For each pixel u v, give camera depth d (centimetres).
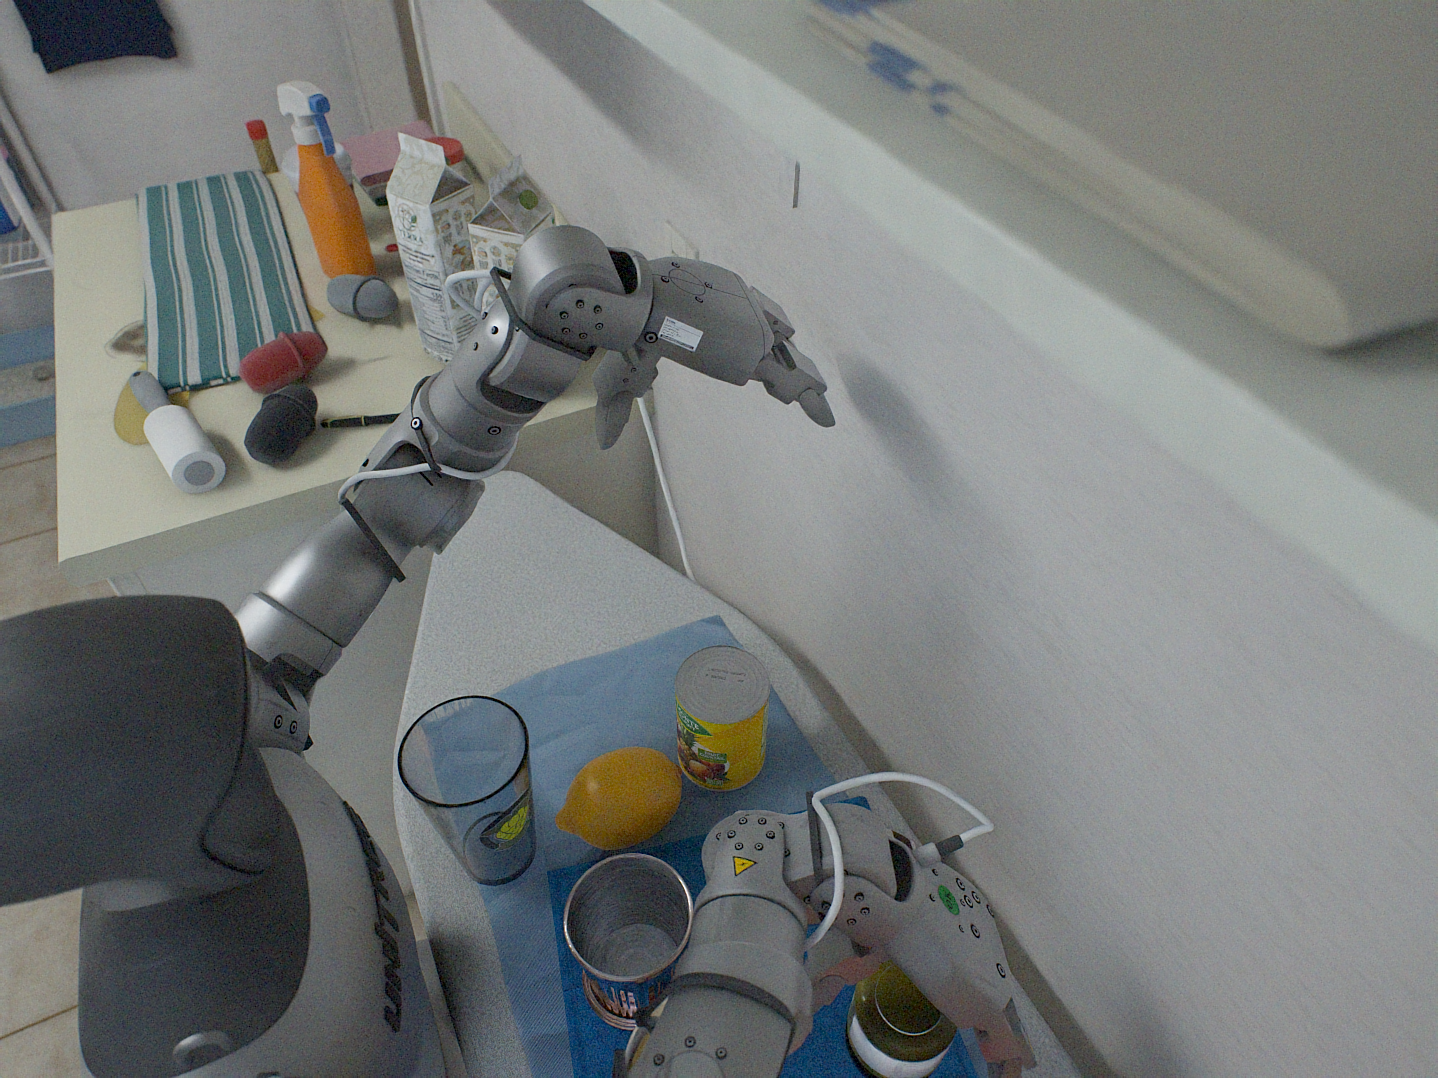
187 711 34.2
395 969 51.1
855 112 23.6
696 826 76.9
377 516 60.8
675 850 75.0
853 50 26.3
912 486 67.4
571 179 116.1
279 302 123.3
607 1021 65.3
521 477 107.0
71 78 233.4
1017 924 74.1
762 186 73.2
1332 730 42.0
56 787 31.8
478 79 141.5
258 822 43.8
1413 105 20.3
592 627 91.7
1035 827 67.1
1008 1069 54.9
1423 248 15.9
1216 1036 56.2
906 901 50.3
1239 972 52.5
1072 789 61.5
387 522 61.0
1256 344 16.4
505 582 95.7
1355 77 21.5
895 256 60.4
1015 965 76.6
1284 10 25.1
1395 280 15.5
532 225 97.3
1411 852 40.3
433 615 92.5
